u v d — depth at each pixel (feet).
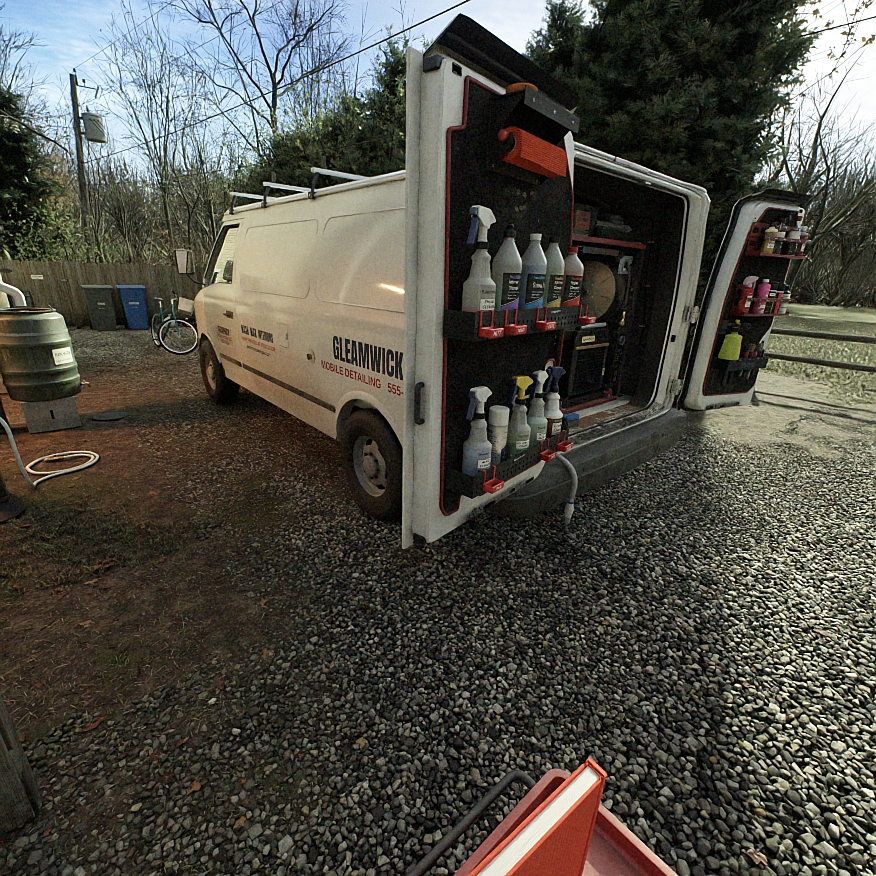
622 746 5.316
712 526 10.225
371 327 8.446
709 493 11.751
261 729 5.371
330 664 6.285
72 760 4.954
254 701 5.725
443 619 7.178
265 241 11.897
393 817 4.581
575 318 5.244
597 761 5.185
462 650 6.604
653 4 16.085
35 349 13.444
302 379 11.159
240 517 9.821
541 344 5.506
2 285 13.153
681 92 15.939
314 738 5.280
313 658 6.367
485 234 3.853
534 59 20.195
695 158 16.255
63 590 7.511
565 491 7.459
